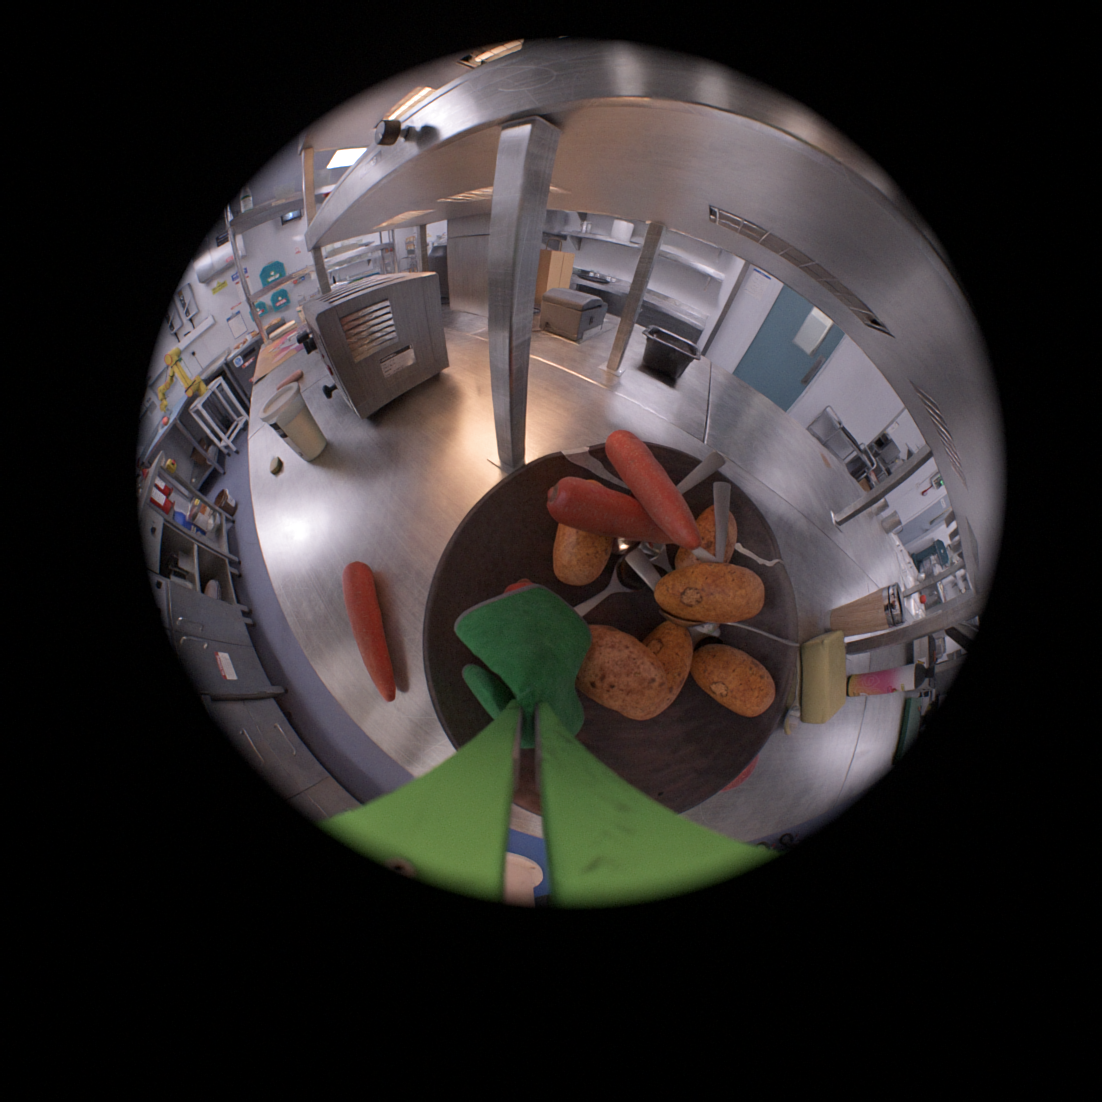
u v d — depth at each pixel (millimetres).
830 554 327
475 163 84
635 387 518
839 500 472
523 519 227
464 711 101
